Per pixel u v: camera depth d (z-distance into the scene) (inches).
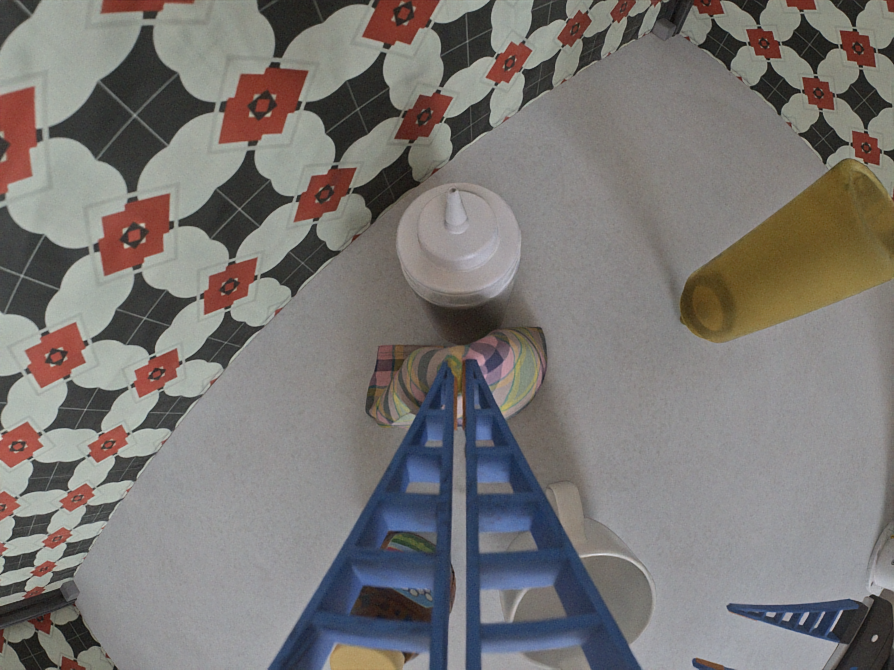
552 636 2.11
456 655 11.36
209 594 12.24
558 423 12.87
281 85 6.83
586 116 15.15
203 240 8.62
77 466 9.08
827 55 9.01
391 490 3.44
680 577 11.29
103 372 8.22
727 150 14.49
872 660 2.80
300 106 7.75
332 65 7.35
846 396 11.78
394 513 3.28
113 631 11.69
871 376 11.73
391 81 9.15
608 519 12.07
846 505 10.70
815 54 9.64
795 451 11.70
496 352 6.30
